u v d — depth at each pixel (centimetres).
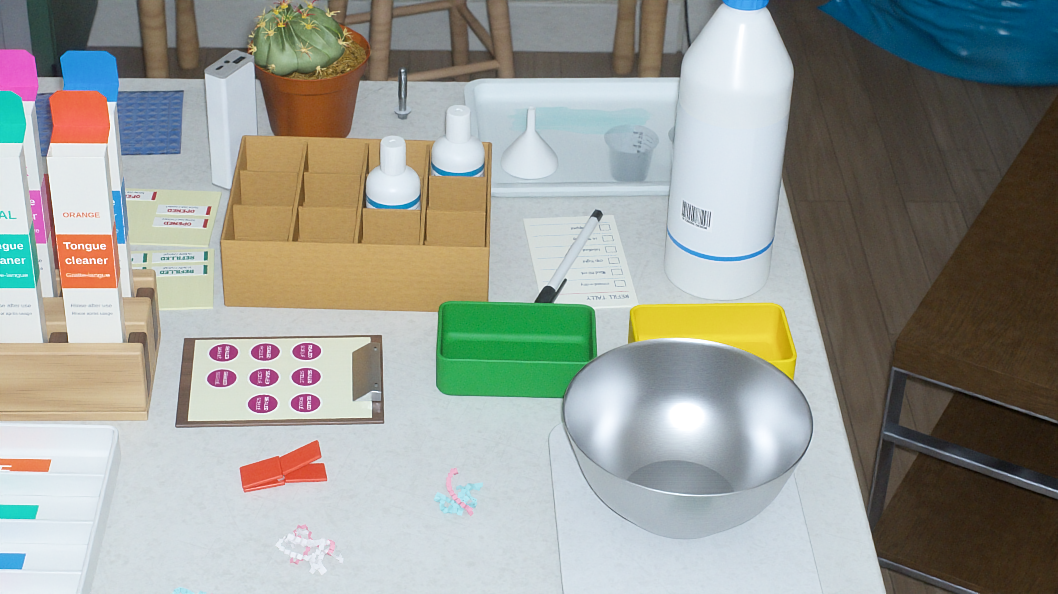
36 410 149.4
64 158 138.9
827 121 332.5
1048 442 243.4
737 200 159.1
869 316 290.0
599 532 139.8
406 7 323.0
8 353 146.3
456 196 168.1
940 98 339.7
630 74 342.5
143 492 144.2
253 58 171.6
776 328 159.6
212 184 175.8
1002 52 338.1
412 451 148.7
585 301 163.9
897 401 220.3
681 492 142.8
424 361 157.3
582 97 188.9
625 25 337.4
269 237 164.3
